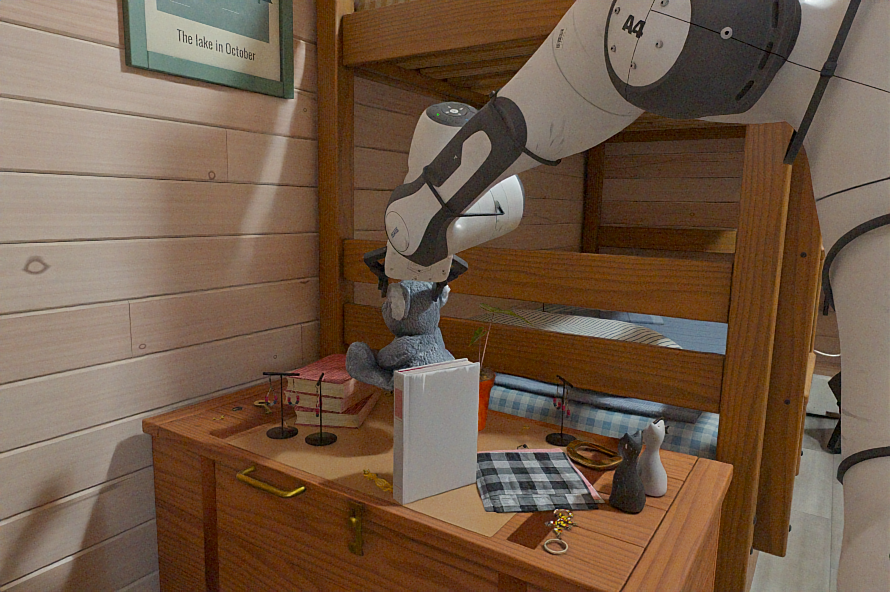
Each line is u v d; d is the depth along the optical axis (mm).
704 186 2965
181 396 1317
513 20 1238
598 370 1224
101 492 1189
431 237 671
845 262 326
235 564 1094
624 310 1181
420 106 1940
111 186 1146
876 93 301
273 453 1042
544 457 1014
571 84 509
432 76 1829
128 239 1198
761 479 1144
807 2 330
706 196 2965
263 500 1028
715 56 336
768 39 328
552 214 2916
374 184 1788
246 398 1337
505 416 1251
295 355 1589
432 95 1890
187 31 1234
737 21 326
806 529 1792
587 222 3218
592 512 863
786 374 1101
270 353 1517
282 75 1439
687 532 814
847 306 329
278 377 1547
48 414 1093
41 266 1059
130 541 1251
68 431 1125
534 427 1190
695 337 2039
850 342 329
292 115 1500
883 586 256
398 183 1884
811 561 1628
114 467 1206
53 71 1044
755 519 1102
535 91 536
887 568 257
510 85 556
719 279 1080
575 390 1412
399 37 1397
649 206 3120
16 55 996
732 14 326
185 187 1275
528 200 2677
